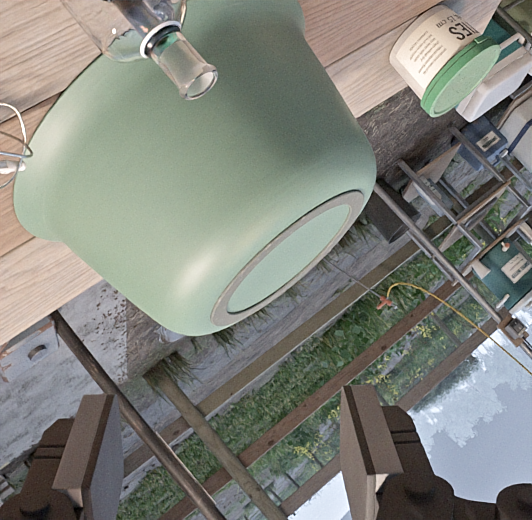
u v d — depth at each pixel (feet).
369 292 26.006
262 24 1.835
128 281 1.773
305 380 31.357
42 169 1.716
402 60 2.787
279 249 1.827
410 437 0.532
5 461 12.308
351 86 2.814
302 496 14.269
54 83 1.592
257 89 1.725
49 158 1.699
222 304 1.811
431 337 64.946
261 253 1.724
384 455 0.487
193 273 1.680
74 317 9.914
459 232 16.128
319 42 2.352
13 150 1.660
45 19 1.426
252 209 1.656
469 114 11.946
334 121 1.823
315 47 2.359
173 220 1.656
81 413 0.518
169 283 1.705
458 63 2.671
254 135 1.684
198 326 1.849
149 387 14.091
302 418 14.993
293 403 34.465
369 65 2.782
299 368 27.841
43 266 2.165
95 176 1.681
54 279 2.277
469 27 2.776
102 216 1.706
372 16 2.479
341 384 15.525
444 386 94.428
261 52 1.779
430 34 2.725
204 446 25.594
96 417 0.515
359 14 2.399
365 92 2.964
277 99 1.740
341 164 1.782
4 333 2.301
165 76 1.670
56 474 0.450
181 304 1.736
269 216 1.672
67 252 2.209
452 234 15.589
